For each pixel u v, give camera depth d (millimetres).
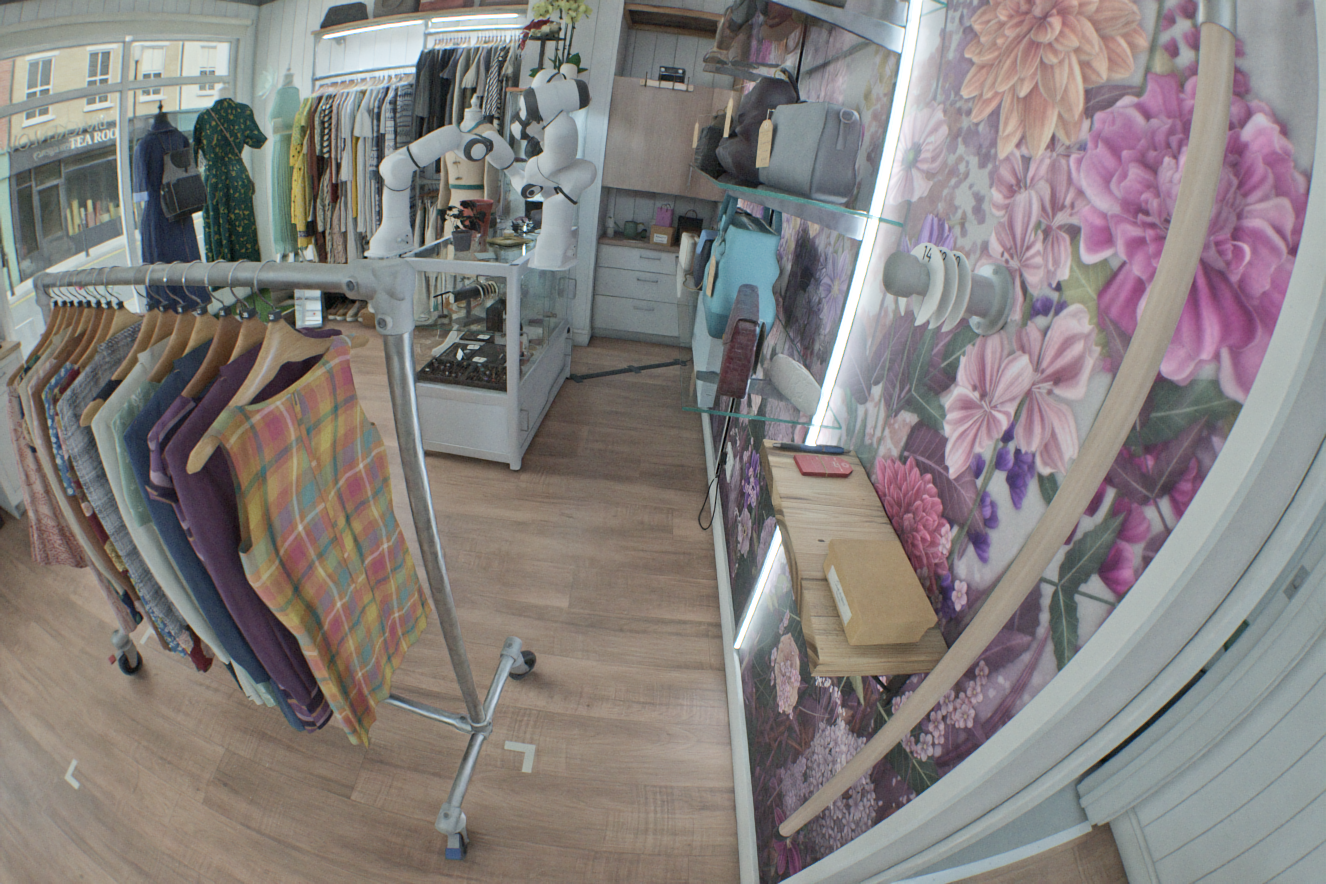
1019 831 976
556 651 1447
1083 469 262
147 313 541
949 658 376
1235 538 211
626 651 1487
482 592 1589
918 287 463
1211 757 661
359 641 828
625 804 1075
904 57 621
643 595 1689
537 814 1015
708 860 965
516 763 1123
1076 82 300
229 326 550
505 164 1938
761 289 1040
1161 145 222
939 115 565
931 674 397
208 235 2366
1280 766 409
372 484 836
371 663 867
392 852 838
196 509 477
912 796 469
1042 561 297
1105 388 314
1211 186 149
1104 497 307
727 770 1185
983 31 427
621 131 2685
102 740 689
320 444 680
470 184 2466
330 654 732
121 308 551
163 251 1911
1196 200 159
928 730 481
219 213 2343
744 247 1001
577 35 2347
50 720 605
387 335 514
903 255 452
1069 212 346
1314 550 475
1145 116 230
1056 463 369
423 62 2374
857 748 630
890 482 688
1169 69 187
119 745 714
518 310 1792
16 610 782
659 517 2046
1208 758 671
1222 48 101
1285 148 107
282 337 555
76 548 686
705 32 2675
